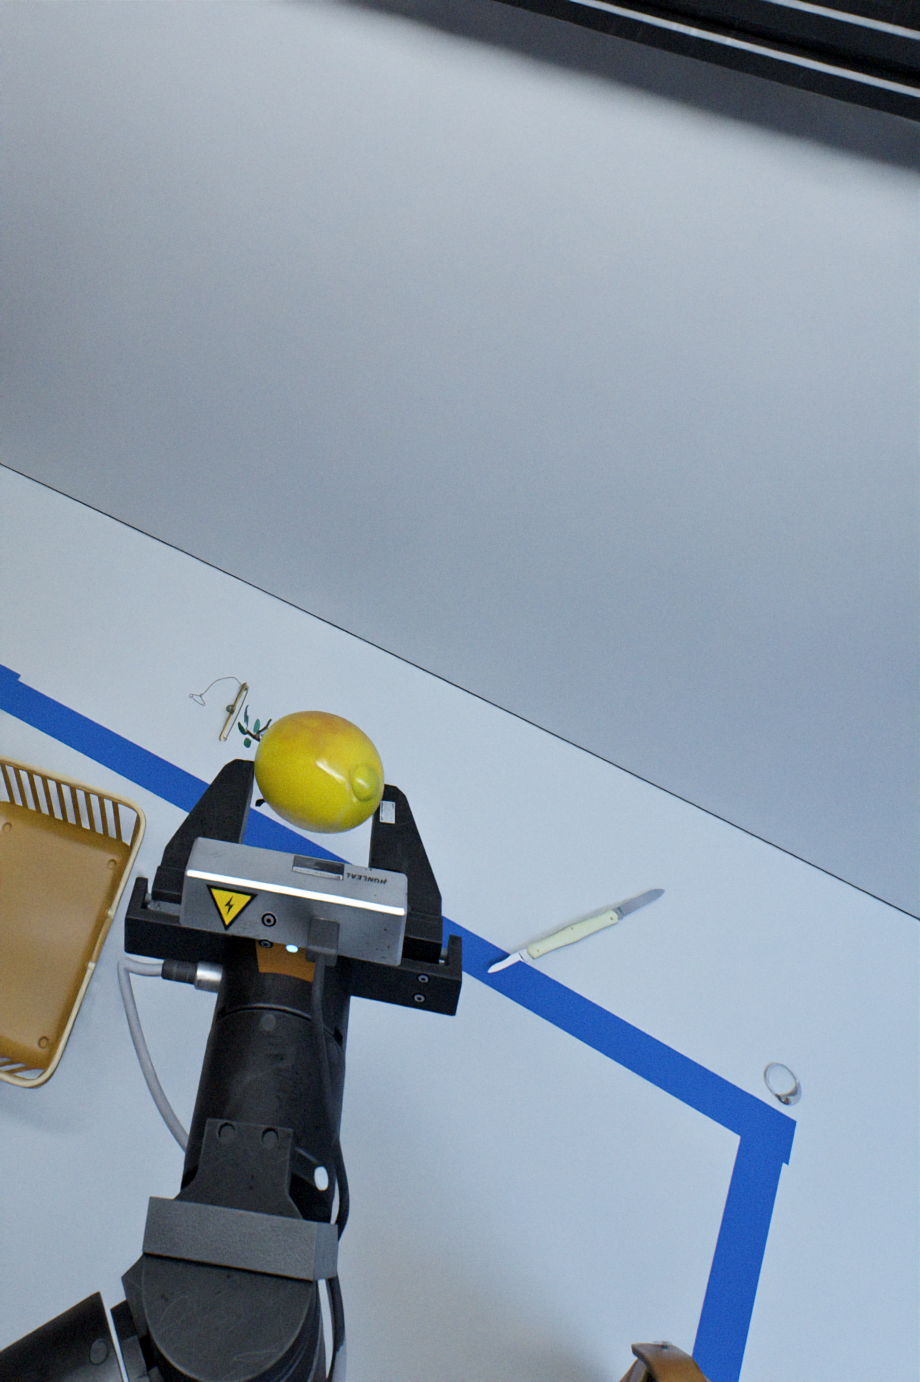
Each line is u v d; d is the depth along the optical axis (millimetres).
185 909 491
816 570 615
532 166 501
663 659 758
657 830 886
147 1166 773
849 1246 753
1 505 1048
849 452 540
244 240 639
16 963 836
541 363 596
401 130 522
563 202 508
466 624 858
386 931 481
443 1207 761
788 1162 775
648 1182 768
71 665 961
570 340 572
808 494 574
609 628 762
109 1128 785
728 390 546
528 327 580
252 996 500
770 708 740
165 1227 419
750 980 831
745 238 477
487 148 506
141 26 553
